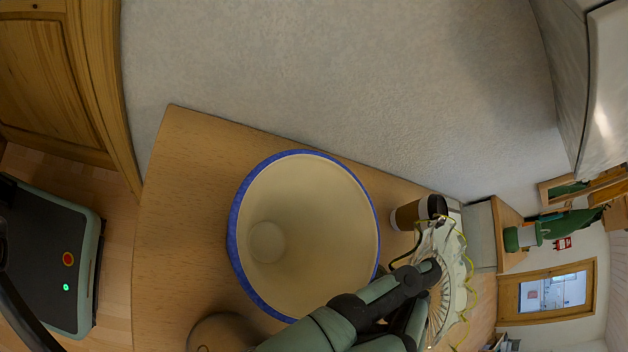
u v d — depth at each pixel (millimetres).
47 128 424
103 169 774
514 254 712
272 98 273
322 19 169
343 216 246
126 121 283
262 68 225
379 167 467
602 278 1462
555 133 277
